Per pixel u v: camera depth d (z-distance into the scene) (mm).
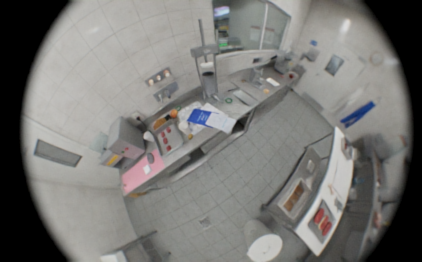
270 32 1606
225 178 1378
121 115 577
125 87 464
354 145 894
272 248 391
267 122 1833
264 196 1151
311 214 325
